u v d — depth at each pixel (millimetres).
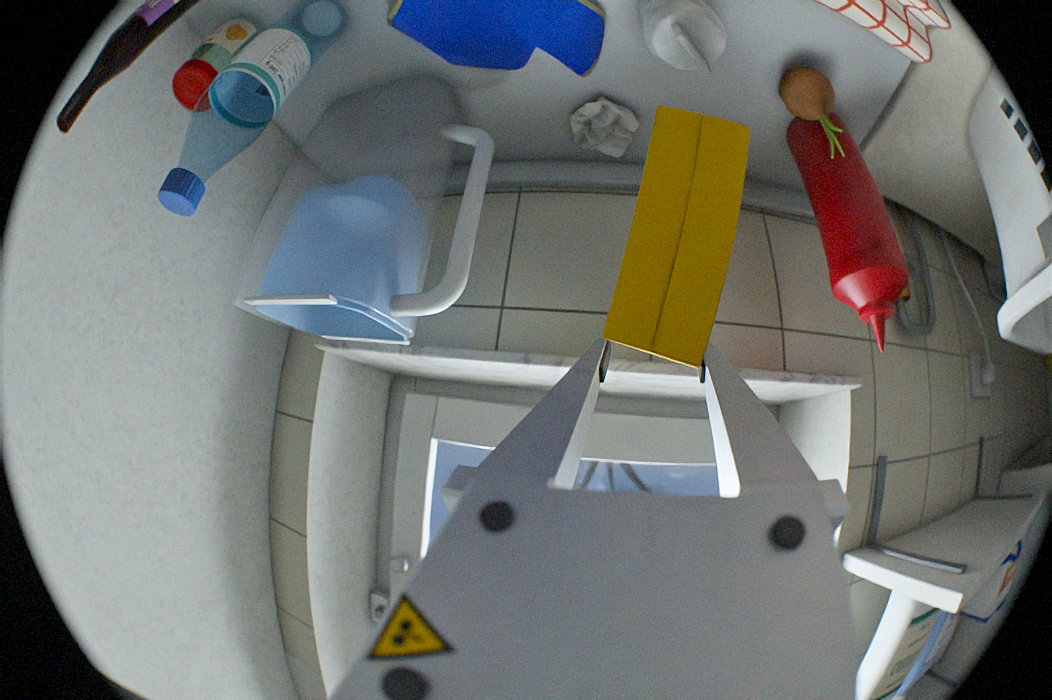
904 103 120
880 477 230
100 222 91
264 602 276
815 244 312
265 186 299
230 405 287
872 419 254
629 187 353
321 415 363
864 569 177
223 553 236
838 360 279
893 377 257
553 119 305
